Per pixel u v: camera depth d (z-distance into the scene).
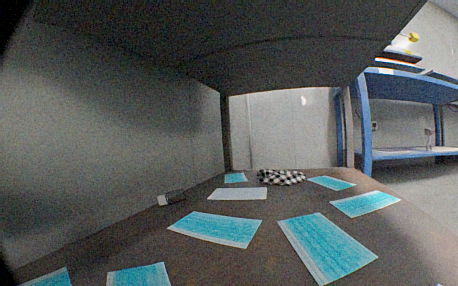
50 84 0.113
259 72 0.532
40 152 0.112
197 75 0.497
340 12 0.196
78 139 0.225
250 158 1.679
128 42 0.214
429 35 0.847
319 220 0.280
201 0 0.169
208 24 0.241
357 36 0.265
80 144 0.231
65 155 0.186
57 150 0.162
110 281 0.098
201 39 0.291
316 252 0.189
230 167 0.877
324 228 0.249
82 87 0.214
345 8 0.181
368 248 0.169
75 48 0.150
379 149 1.091
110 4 0.091
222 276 0.157
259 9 0.212
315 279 0.139
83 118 0.235
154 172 0.504
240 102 1.452
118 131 0.357
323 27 0.258
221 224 0.293
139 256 0.170
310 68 0.496
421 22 0.837
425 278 0.070
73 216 0.186
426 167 1.030
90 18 0.089
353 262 0.150
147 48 0.265
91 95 0.249
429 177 0.762
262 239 0.241
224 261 0.187
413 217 0.197
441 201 0.415
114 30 0.156
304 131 1.529
